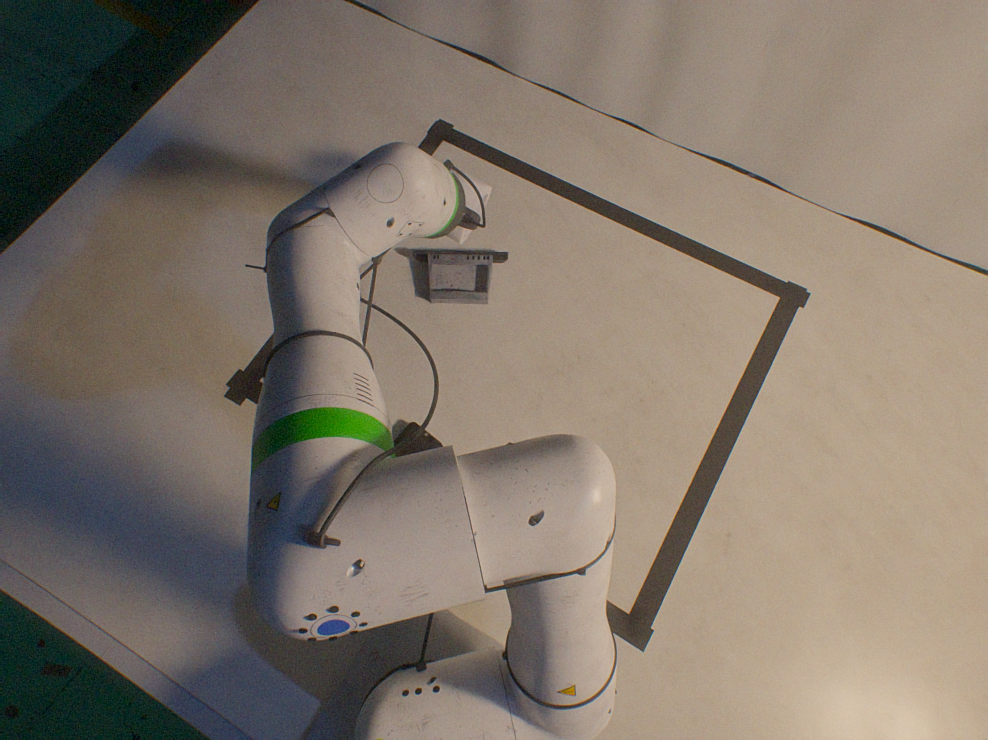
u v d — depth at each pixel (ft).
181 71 8.525
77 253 4.445
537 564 1.762
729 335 4.162
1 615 6.037
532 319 4.222
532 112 4.873
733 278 4.319
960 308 4.215
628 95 4.638
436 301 4.242
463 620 3.503
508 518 1.706
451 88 4.969
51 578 3.646
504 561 1.727
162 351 4.163
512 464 1.772
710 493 3.781
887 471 3.821
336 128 4.834
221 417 3.991
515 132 4.804
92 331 4.221
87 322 4.246
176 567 3.659
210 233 4.496
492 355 4.128
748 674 3.423
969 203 3.988
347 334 2.270
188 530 3.735
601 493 1.743
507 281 4.332
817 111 4.003
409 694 2.661
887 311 4.213
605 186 4.613
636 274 4.340
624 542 3.682
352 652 3.483
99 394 4.056
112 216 4.556
